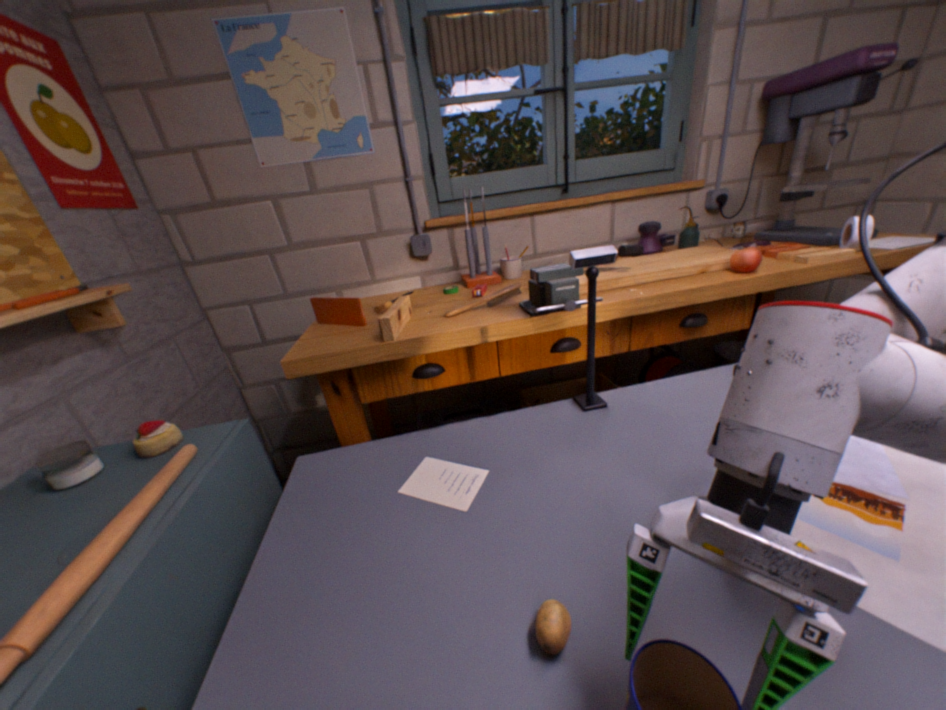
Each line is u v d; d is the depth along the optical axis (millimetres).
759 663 285
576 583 476
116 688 434
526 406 1564
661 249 1473
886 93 1550
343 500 674
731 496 283
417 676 405
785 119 1386
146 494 583
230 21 1120
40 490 681
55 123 962
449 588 493
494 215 1463
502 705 372
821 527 499
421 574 517
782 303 277
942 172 1508
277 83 1199
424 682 399
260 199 1330
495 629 438
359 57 1210
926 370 249
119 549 511
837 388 249
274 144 1264
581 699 368
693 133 1530
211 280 1412
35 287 819
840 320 250
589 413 824
